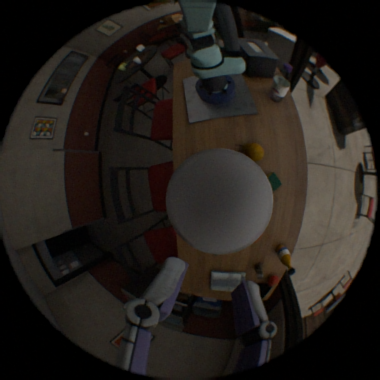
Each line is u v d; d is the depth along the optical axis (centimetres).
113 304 120.4
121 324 80.0
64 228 138.9
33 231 64.8
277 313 30.9
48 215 106.8
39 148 86.0
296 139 30.5
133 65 88.5
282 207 36.6
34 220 72.4
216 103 38.7
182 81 43.7
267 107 32.9
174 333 83.4
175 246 91.4
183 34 9.8
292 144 31.7
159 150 171.6
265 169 37.9
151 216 192.7
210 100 37.4
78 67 80.1
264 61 18.5
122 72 97.1
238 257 45.3
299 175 32.2
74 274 141.3
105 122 220.6
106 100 218.6
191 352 43.1
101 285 159.2
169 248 93.2
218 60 18.7
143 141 180.8
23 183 50.9
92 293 125.3
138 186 195.1
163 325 98.0
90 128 204.5
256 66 23.2
